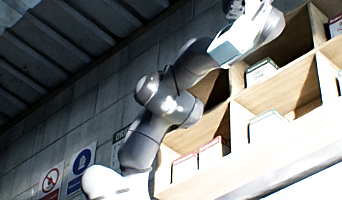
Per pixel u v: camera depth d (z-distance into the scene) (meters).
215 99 2.682
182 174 2.402
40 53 3.782
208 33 3.015
